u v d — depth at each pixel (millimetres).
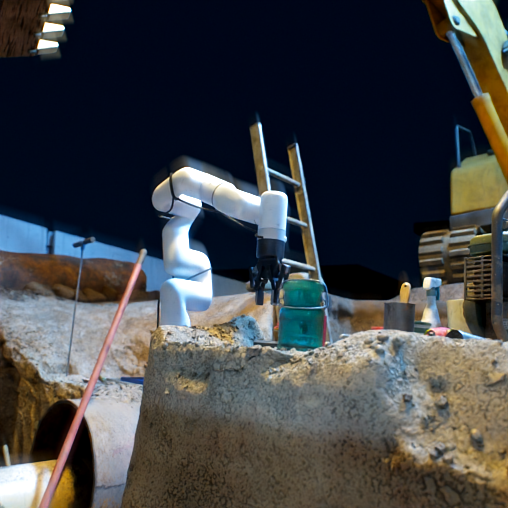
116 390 2517
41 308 3748
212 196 1519
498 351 734
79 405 2171
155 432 1017
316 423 770
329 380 782
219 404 918
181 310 1620
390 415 719
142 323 3547
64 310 3721
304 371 816
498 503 603
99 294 4802
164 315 1624
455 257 3717
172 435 975
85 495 2188
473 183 4448
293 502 772
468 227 3814
